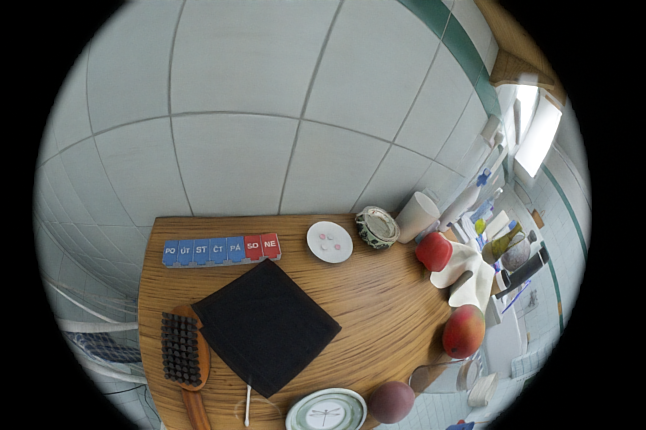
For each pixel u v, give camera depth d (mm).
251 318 156
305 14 75
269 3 57
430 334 181
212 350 114
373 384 119
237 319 149
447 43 88
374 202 343
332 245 265
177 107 109
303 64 120
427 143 243
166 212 203
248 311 160
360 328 181
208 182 195
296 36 94
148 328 90
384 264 270
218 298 160
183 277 160
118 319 305
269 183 230
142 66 51
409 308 216
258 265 206
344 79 141
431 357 147
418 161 277
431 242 260
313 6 67
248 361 117
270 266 208
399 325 191
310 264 235
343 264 250
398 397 74
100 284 266
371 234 270
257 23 73
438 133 228
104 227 151
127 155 110
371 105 172
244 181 214
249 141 173
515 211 749
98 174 91
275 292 188
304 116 168
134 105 77
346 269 245
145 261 145
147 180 150
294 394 101
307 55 113
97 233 146
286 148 195
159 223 192
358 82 146
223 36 74
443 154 278
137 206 168
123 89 53
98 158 78
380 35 97
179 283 152
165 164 149
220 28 65
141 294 114
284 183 240
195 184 189
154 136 117
